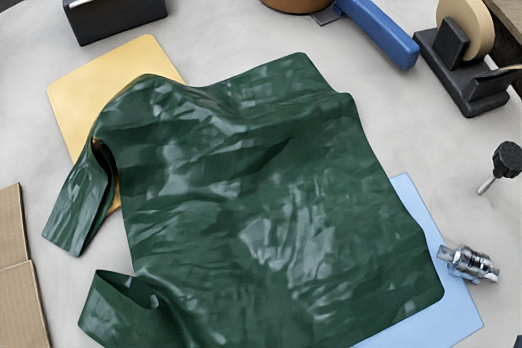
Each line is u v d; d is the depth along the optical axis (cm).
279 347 32.3
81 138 43.0
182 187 40.4
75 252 37.3
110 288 33.3
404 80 46.8
